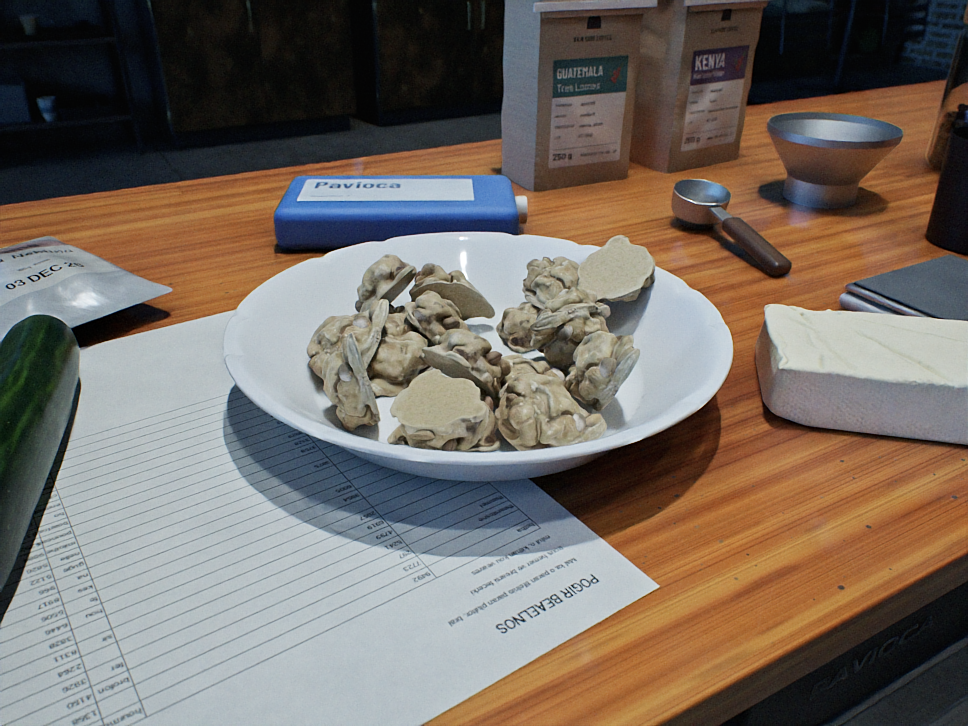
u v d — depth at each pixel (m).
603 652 0.255
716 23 0.678
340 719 0.233
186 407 0.377
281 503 0.317
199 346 0.430
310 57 4.304
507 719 0.234
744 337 0.446
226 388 0.393
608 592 0.277
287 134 4.481
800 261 0.544
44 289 0.430
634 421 0.345
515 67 0.653
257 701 0.238
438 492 0.324
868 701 0.376
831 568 0.289
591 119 0.663
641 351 0.405
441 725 0.232
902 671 0.391
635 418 0.351
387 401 0.374
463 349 0.342
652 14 0.688
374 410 0.337
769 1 6.290
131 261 0.532
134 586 0.278
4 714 0.233
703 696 0.242
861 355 0.365
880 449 0.354
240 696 0.239
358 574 0.284
